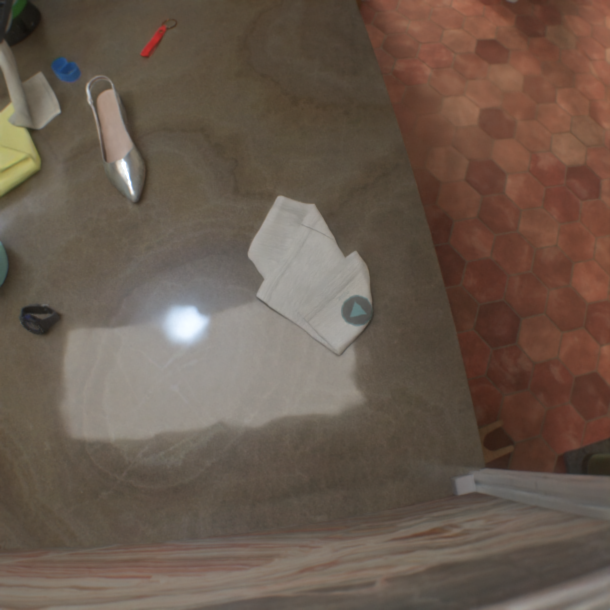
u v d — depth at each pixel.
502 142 1.877
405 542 0.453
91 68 0.976
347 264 0.794
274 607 0.311
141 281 0.820
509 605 0.167
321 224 0.819
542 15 2.113
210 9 1.015
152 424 0.748
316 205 0.851
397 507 0.700
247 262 0.823
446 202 1.799
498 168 1.840
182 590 0.386
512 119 1.911
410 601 0.277
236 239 0.836
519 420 1.553
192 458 0.731
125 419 0.751
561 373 1.594
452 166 1.846
